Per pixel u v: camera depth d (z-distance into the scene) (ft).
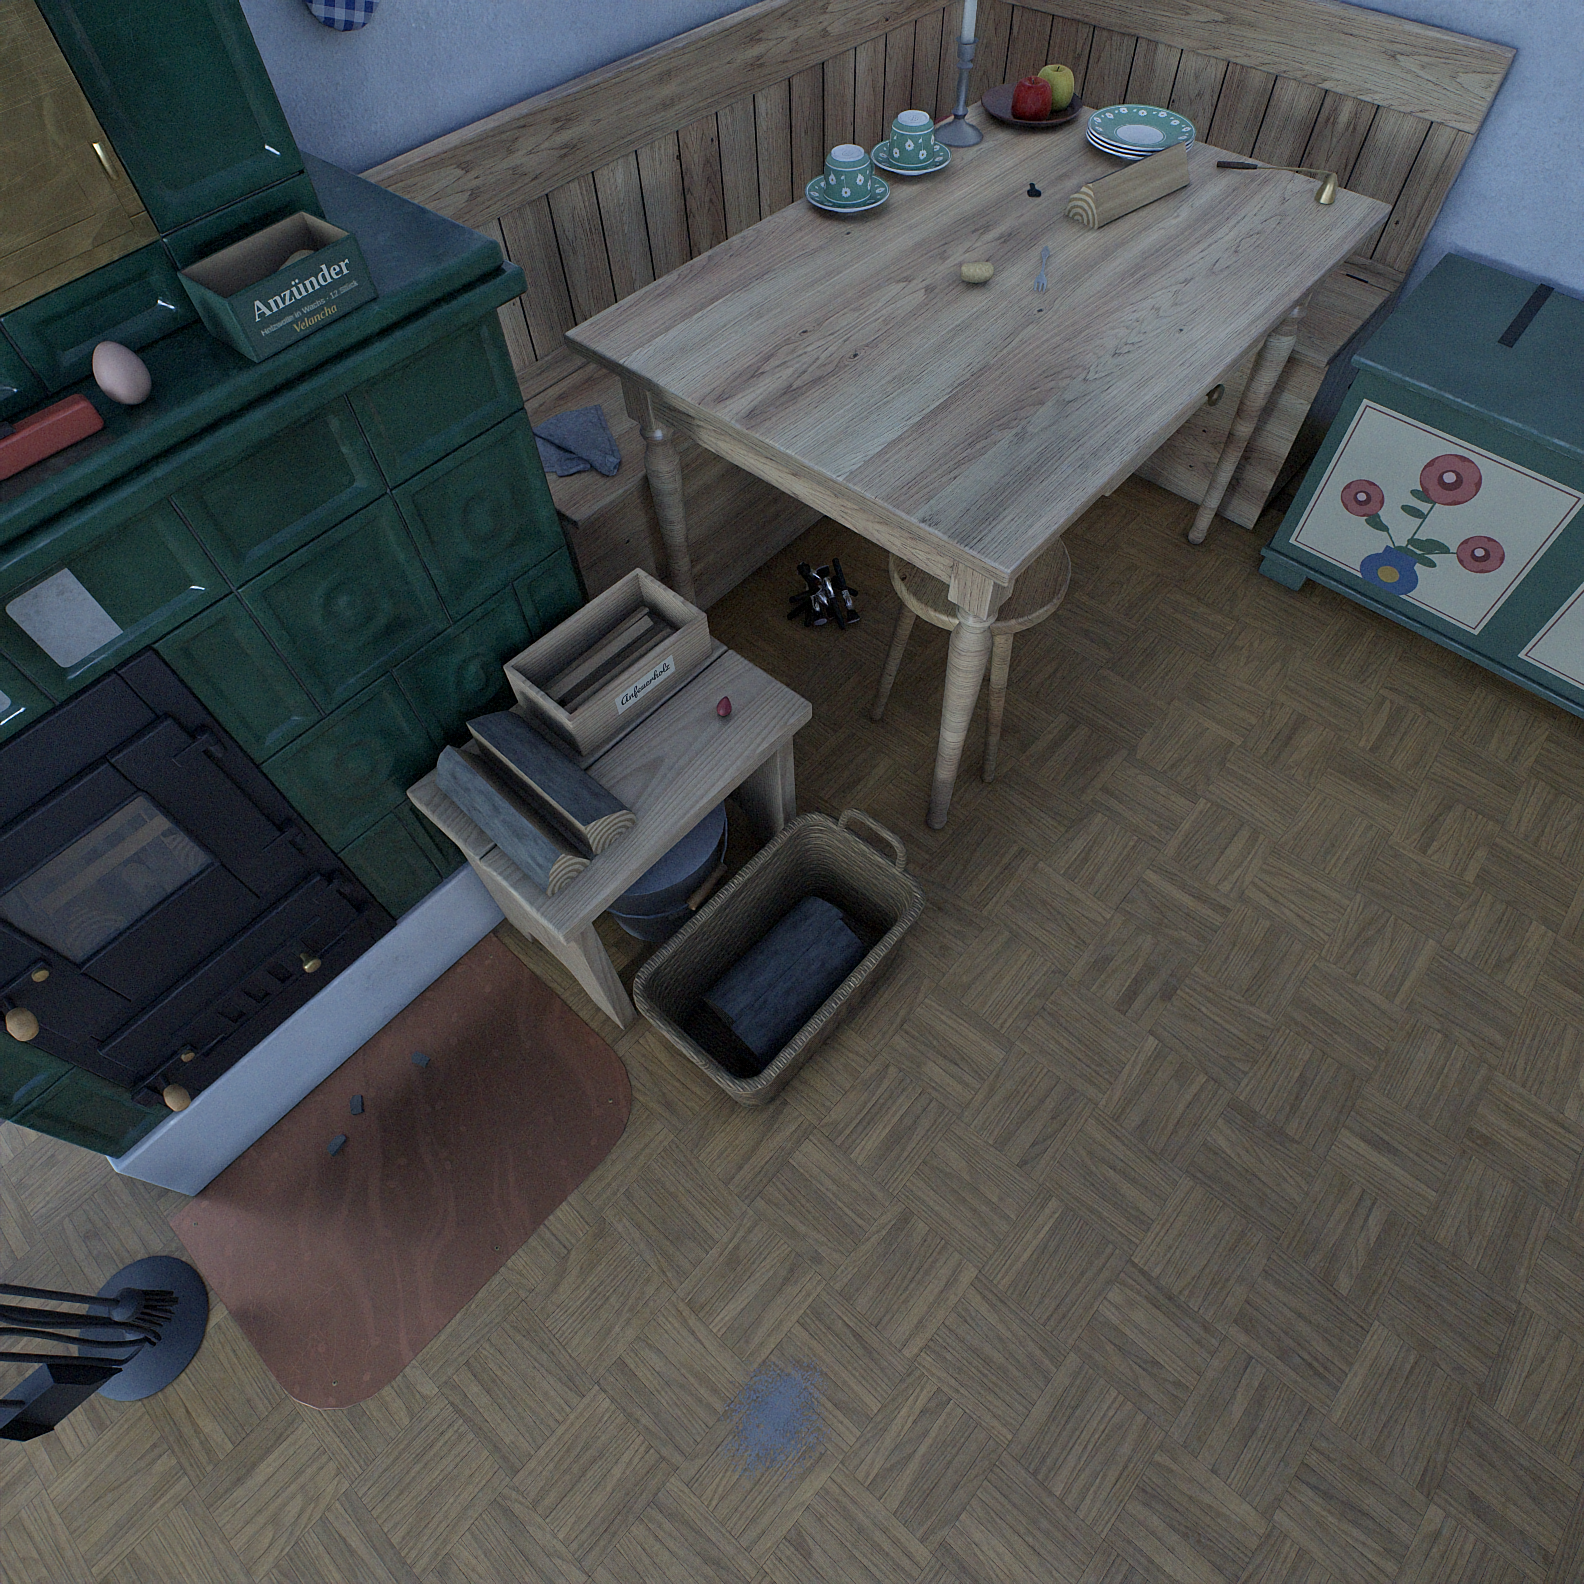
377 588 3.605
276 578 3.242
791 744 4.741
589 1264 4.521
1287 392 6.286
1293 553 6.604
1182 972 5.243
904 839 5.772
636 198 5.851
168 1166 4.440
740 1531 3.915
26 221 2.390
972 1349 4.271
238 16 2.517
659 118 5.607
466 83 4.833
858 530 4.305
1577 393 5.181
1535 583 5.576
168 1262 4.526
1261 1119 4.788
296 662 3.500
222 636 3.227
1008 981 5.251
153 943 3.608
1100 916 5.448
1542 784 5.839
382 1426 4.159
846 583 6.981
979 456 3.905
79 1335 4.363
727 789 4.276
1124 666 6.467
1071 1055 5.010
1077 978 5.246
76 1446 4.117
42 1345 4.351
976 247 4.852
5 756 2.823
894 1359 4.260
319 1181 4.757
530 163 5.151
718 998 4.831
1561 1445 3.939
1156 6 6.259
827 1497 3.975
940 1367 4.236
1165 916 5.434
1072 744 6.121
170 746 3.201
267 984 4.216
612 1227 4.611
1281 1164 4.662
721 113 5.959
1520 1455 3.929
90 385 2.731
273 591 3.284
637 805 4.178
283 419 2.849
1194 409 4.661
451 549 3.797
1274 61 6.015
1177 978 5.225
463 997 5.290
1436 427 5.401
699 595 6.708
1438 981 5.155
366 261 3.060
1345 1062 4.930
